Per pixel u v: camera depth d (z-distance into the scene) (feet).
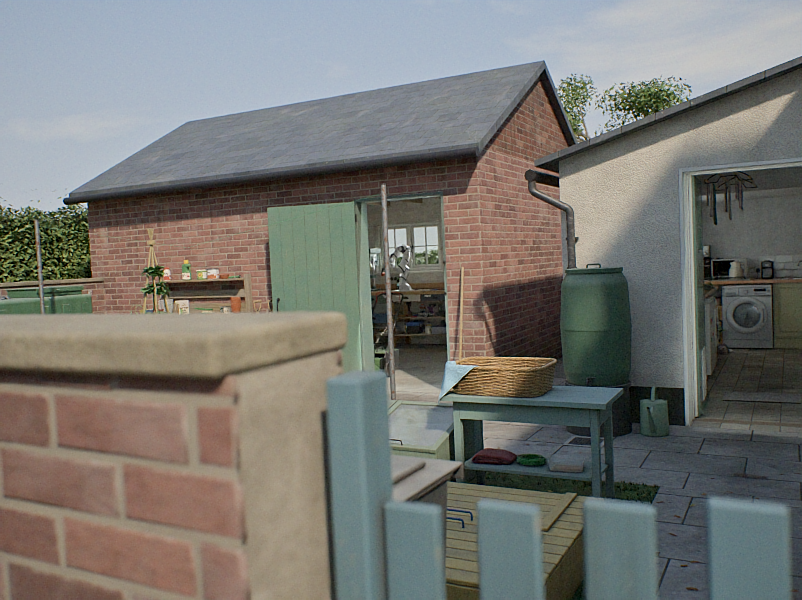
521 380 13.289
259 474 2.647
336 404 2.794
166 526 2.696
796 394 22.105
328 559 3.028
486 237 24.528
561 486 14.584
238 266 28.912
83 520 2.906
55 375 2.911
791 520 12.284
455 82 30.488
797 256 32.853
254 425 2.627
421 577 2.780
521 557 2.587
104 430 2.801
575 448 17.379
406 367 31.520
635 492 14.055
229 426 2.519
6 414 3.079
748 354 30.655
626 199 19.350
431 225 39.661
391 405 16.110
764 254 33.483
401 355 35.500
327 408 2.822
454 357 24.837
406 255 38.010
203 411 2.569
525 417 13.336
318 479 2.974
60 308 27.790
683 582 10.209
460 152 23.201
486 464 14.072
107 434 2.795
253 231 28.444
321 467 2.995
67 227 36.102
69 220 35.933
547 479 15.113
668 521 12.494
